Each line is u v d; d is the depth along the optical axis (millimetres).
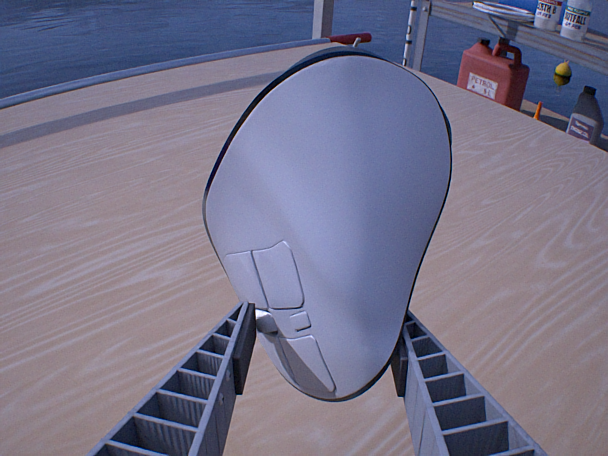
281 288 140
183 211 466
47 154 553
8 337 319
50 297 357
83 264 392
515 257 433
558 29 1338
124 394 292
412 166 121
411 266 125
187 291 375
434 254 431
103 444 85
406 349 125
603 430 278
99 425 271
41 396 282
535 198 526
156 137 600
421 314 368
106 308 353
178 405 103
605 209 518
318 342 132
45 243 412
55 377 296
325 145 119
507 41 1795
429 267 415
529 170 584
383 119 118
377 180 118
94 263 394
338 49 117
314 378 140
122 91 738
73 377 298
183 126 630
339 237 120
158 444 95
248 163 137
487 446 93
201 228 445
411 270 126
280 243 135
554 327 359
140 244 420
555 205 517
